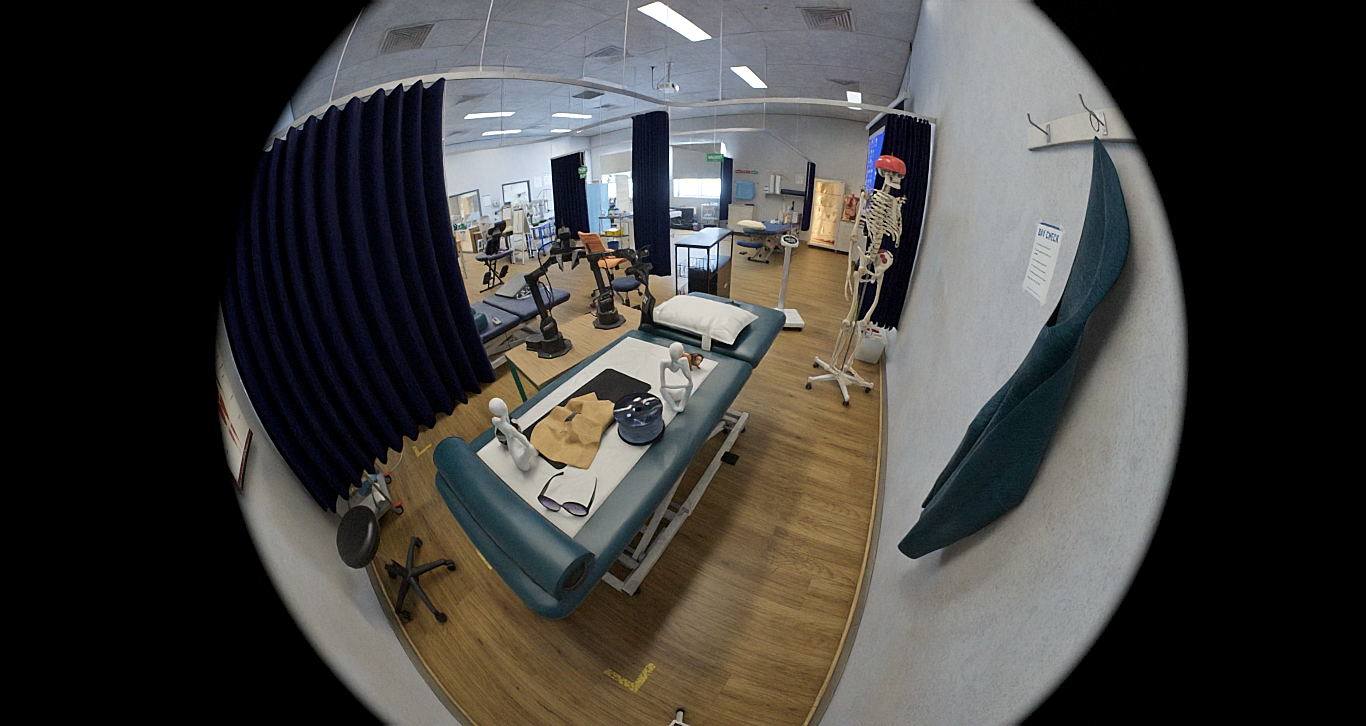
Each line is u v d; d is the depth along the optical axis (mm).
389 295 894
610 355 1329
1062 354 270
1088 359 222
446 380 1313
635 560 1080
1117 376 129
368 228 686
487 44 1394
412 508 1111
